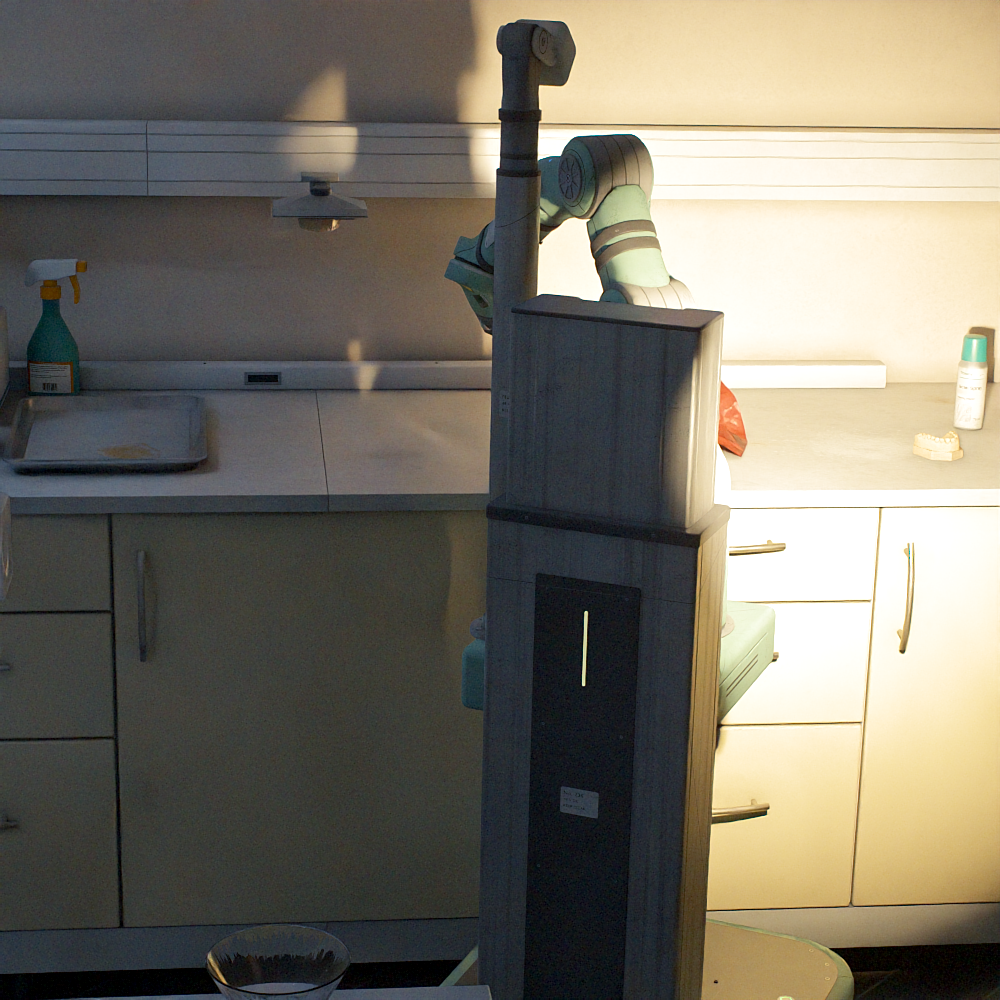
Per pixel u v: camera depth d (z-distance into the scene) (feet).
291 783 10.426
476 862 10.646
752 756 10.645
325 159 11.499
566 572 8.048
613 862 8.273
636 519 7.946
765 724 10.638
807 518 10.328
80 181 11.395
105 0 11.342
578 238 11.962
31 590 10.020
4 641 10.075
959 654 10.611
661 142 11.664
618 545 7.941
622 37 11.681
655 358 7.761
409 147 11.528
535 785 8.317
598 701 8.125
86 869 10.437
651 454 7.859
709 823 8.483
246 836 10.478
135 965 10.627
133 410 11.292
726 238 12.051
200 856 10.481
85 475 10.170
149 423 11.047
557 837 8.338
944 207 12.135
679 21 11.690
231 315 11.877
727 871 10.806
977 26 11.870
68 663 10.138
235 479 10.164
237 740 10.335
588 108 11.768
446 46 11.595
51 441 10.673
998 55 11.927
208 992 11.002
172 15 11.400
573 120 11.778
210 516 10.013
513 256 8.335
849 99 11.907
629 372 7.812
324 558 10.128
